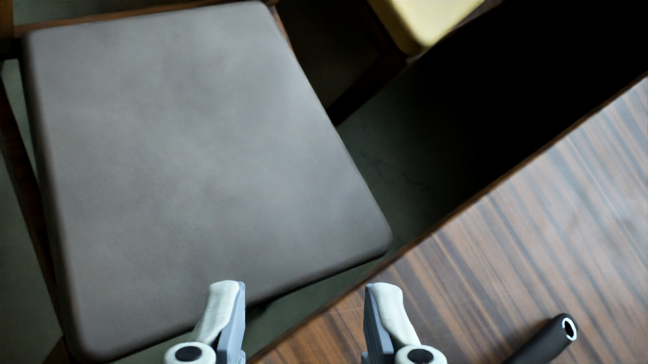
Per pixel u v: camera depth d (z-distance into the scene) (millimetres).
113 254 733
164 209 772
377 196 1462
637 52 1352
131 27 820
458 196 1558
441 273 554
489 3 1179
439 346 533
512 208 607
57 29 782
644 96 735
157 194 774
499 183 611
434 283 548
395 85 1572
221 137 829
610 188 670
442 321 541
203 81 840
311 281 831
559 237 621
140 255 746
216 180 810
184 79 830
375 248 878
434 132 1582
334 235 857
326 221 858
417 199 1505
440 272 554
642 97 733
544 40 1494
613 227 656
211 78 846
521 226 605
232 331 230
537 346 533
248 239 805
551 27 1467
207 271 773
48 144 739
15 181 781
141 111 794
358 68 1540
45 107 748
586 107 1323
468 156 1605
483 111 1668
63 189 731
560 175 645
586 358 594
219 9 881
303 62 1480
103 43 798
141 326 724
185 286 757
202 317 238
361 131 1493
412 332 236
